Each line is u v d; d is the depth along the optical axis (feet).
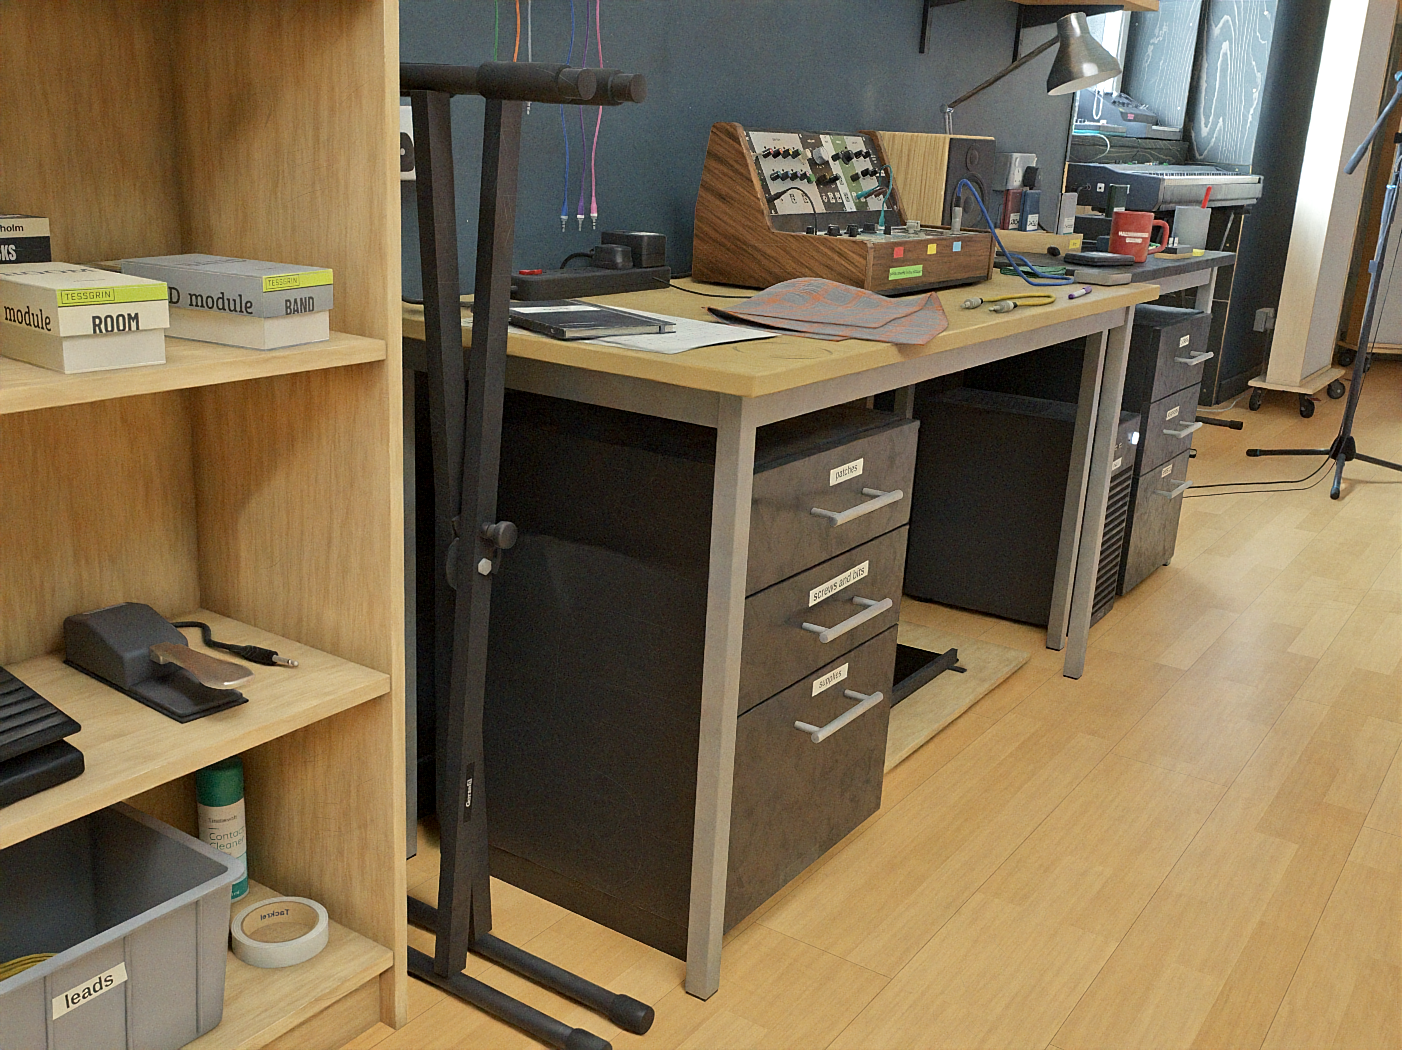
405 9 5.449
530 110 6.159
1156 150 16.352
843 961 5.526
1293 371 17.399
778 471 4.955
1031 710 8.065
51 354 3.518
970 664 8.406
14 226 3.974
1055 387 9.791
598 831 5.565
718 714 4.891
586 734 5.490
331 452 4.515
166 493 4.881
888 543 5.882
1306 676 8.821
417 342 5.378
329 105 4.190
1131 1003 5.356
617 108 6.662
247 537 4.859
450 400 4.650
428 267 4.495
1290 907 6.101
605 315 5.184
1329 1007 5.400
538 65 4.043
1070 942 5.743
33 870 4.598
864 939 5.685
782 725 5.394
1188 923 5.931
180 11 4.481
